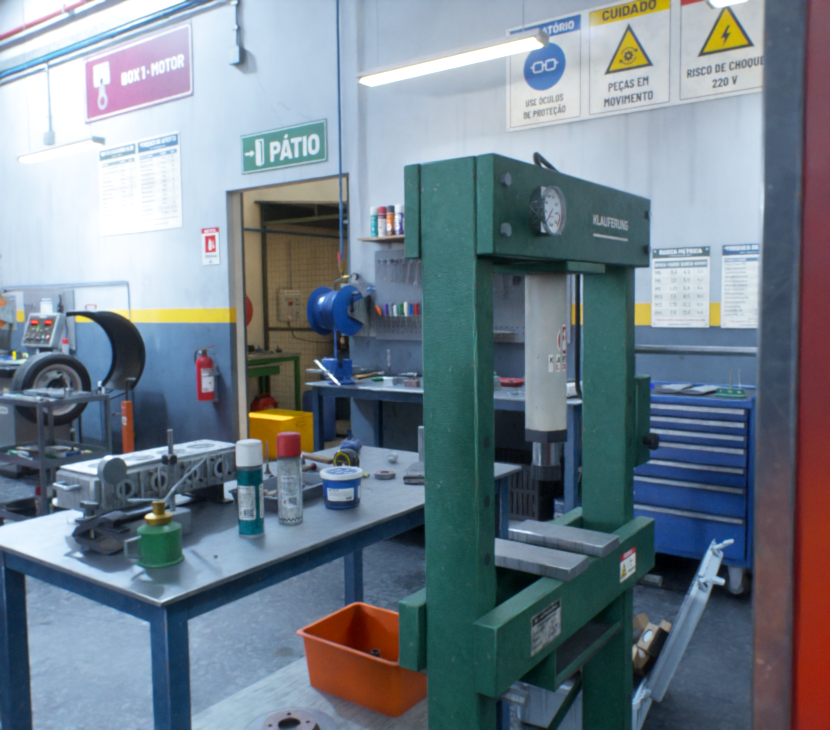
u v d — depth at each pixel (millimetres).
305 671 2469
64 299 7585
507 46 3963
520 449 4705
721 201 3923
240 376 6309
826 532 510
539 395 1547
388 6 5061
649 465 3725
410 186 1308
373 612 2547
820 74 493
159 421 6832
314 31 5454
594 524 1864
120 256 7011
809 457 512
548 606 1397
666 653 2293
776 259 506
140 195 6766
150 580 1422
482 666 1264
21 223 8004
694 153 3985
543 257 1362
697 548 3617
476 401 1262
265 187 5988
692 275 4028
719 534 3553
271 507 1897
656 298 4147
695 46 3941
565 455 3774
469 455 1275
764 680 529
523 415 4677
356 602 2594
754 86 3792
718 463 3534
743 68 3815
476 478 1272
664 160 4077
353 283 5394
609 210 1593
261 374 7767
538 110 4477
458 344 1273
